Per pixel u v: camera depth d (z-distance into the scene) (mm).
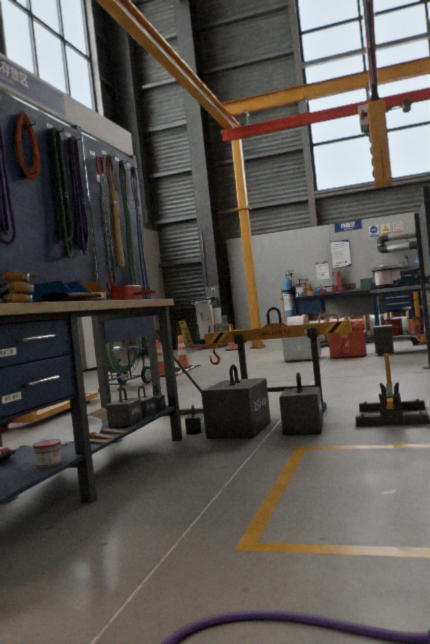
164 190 13549
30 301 2080
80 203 3269
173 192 13491
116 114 13636
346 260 12085
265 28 12568
